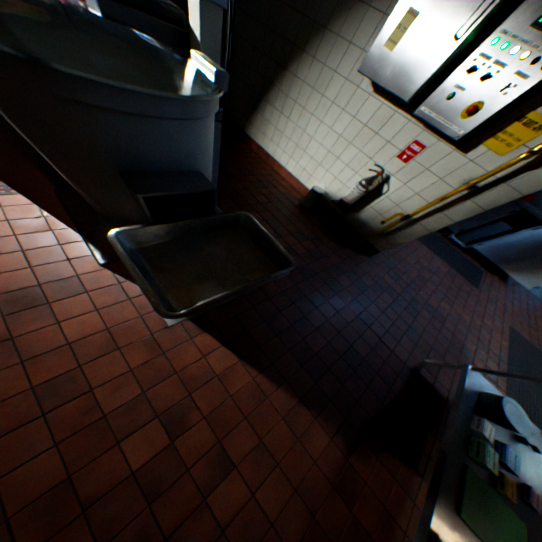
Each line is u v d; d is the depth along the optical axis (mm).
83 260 949
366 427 978
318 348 1135
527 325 2304
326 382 1035
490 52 784
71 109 196
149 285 261
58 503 554
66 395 677
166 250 358
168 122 237
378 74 1023
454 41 797
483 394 1019
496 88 819
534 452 952
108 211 391
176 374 823
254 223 409
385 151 1330
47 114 202
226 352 943
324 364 1090
